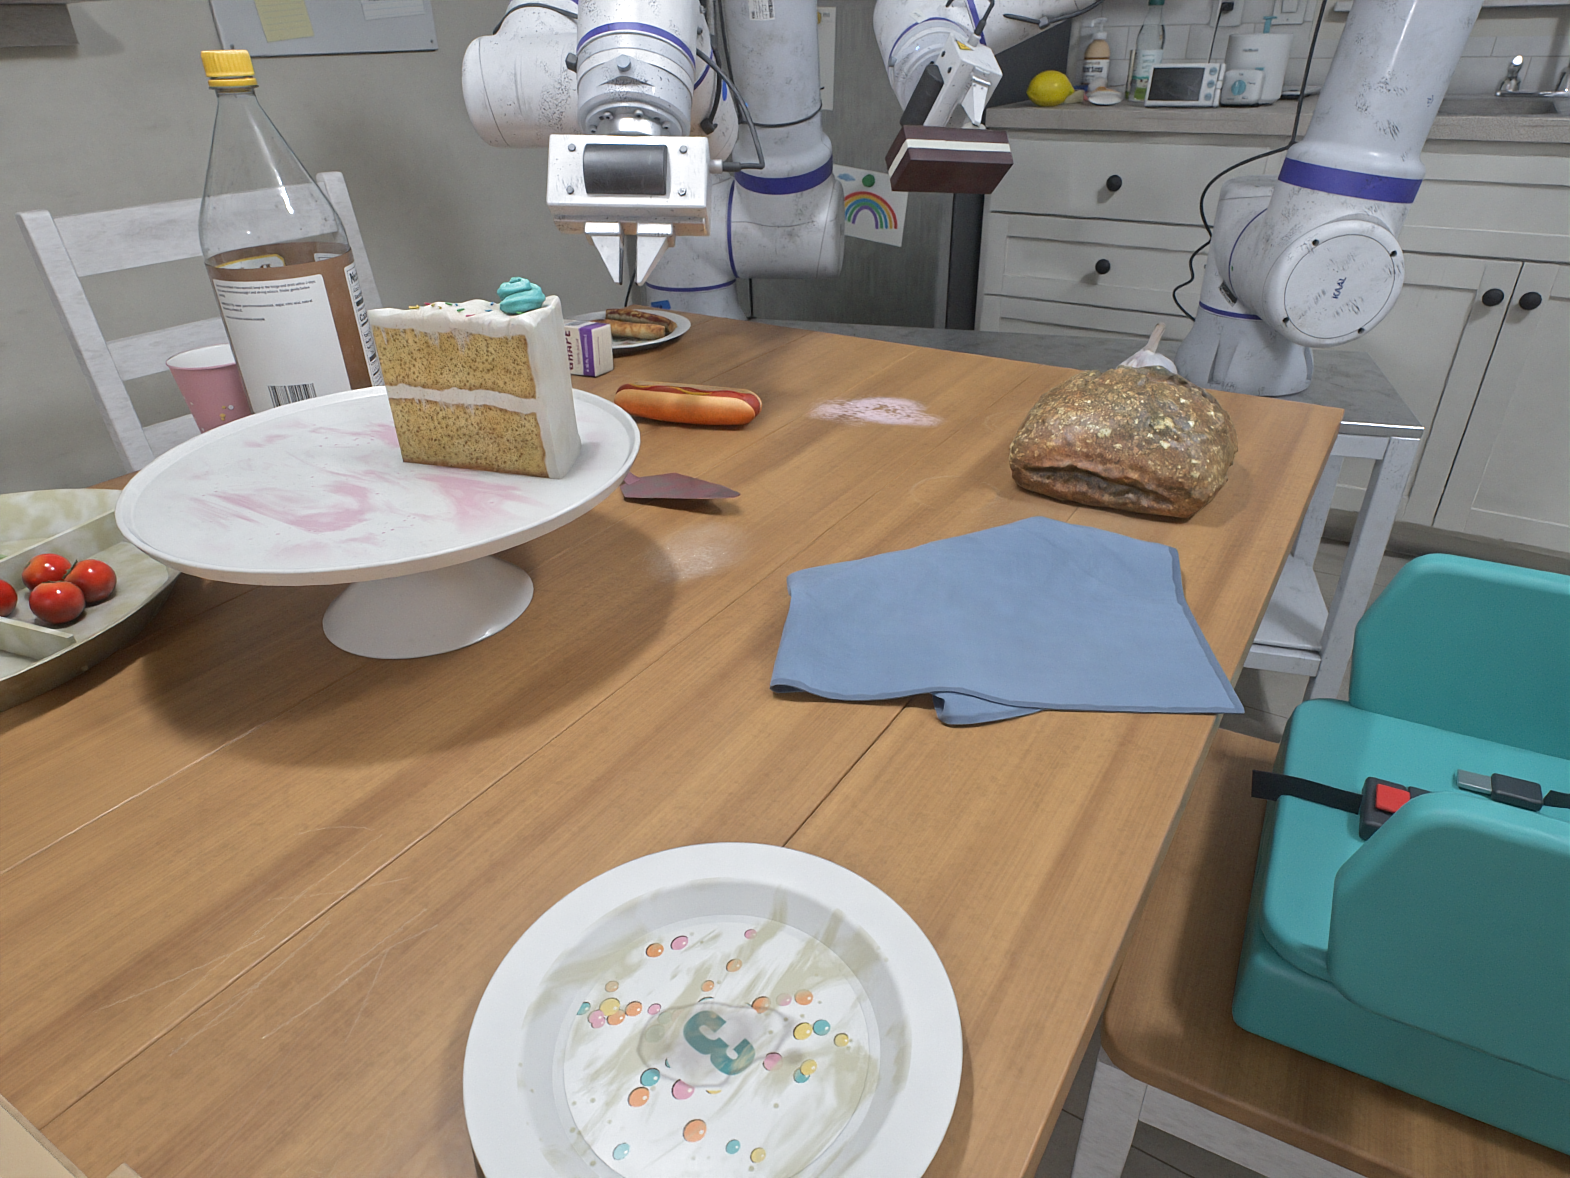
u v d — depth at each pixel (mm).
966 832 459
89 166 1620
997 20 1127
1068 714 535
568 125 938
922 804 476
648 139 789
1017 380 1038
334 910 427
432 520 530
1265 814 852
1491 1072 601
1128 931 416
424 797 489
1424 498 2076
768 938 406
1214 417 737
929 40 1092
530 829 468
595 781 497
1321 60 2329
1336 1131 629
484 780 499
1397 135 1130
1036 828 460
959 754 508
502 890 435
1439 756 792
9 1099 353
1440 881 546
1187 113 1997
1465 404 1962
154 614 642
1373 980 596
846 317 2422
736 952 401
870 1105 342
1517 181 1772
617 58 759
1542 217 1780
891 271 2303
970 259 2379
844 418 950
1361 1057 643
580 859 450
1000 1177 321
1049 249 2282
